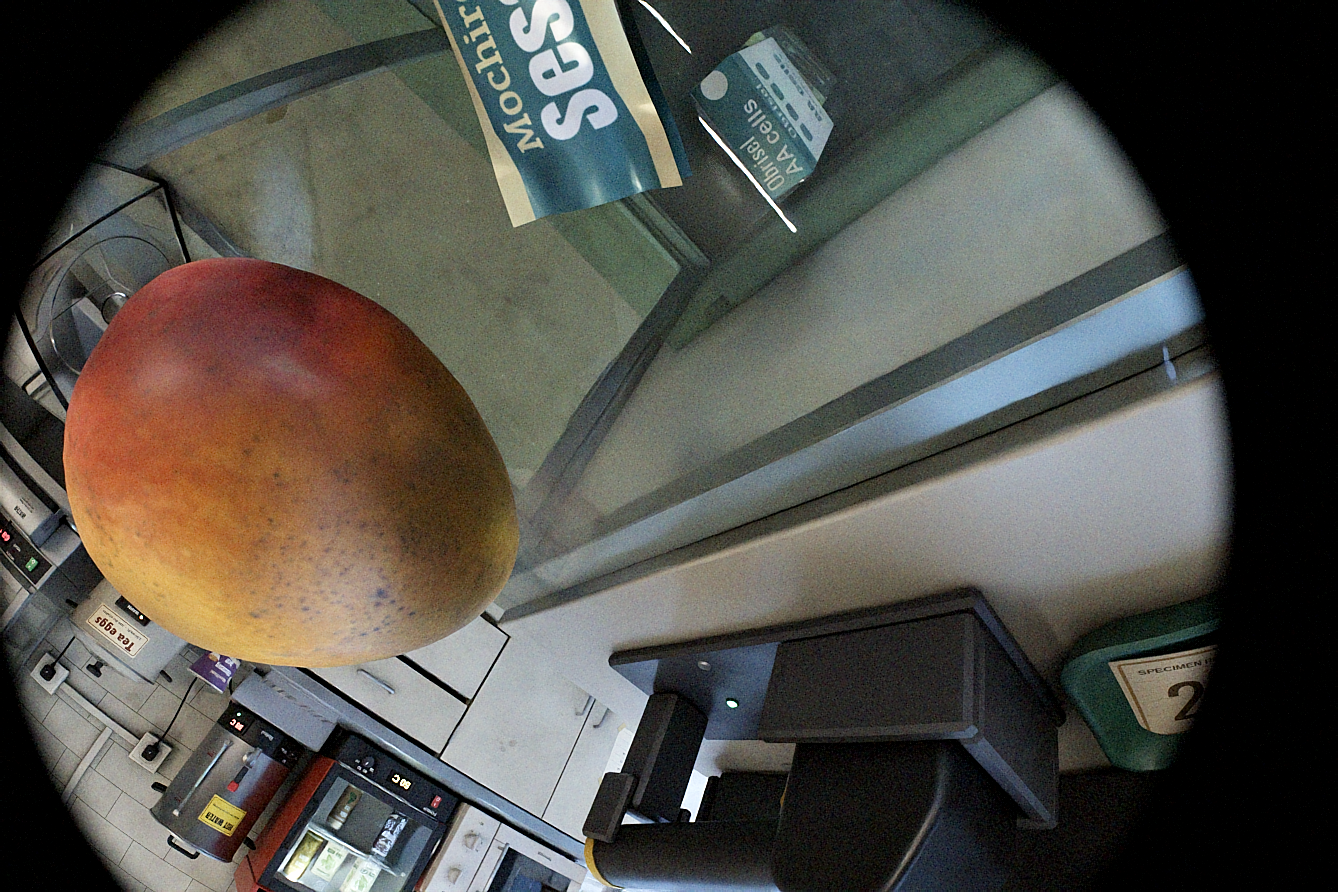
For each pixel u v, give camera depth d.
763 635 0.229
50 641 1.257
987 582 0.166
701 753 0.384
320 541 0.128
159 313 0.114
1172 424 0.108
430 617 0.163
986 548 0.157
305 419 0.120
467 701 1.464
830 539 0.181
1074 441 0.122
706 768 0.404
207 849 1.154
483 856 1.435
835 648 0.197
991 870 0.154
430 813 1.422
